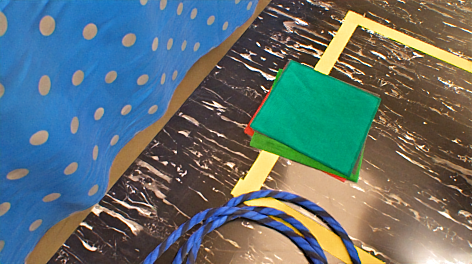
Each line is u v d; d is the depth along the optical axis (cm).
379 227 44.0
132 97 42.9
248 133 50.2
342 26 63.1
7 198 32.9
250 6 60.6
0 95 24.2
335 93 54.4
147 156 47.7
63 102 31.6
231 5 55.2
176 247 41.6
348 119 51.9
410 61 59.3
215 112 52.0
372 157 49.2
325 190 46.3
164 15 40.6
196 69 95.0
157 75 44.1
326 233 43.3
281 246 42.2
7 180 31.2
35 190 34.9
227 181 46.3
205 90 54.1
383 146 50.2
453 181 47.8
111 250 41.1
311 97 53.7
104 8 31.2
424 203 46.0
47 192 36.2
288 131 50.3
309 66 57.7
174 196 44.9
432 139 51.3
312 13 64.6
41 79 27.7
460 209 45.7
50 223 41.4
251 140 49.6
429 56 60.1
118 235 42.0
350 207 45.2
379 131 51.6
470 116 53.8
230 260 41.1
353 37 61.7
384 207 45.4
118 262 40.4
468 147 50.8
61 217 42.1
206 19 51.9
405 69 58.3
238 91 54.3
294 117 51.6
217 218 42.1
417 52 60.5
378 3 66.9
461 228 44.4
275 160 48.2
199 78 100.0
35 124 28.3
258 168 47.5
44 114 28.8
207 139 49.5
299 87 54.6
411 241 43.3
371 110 53.0
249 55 58.3
